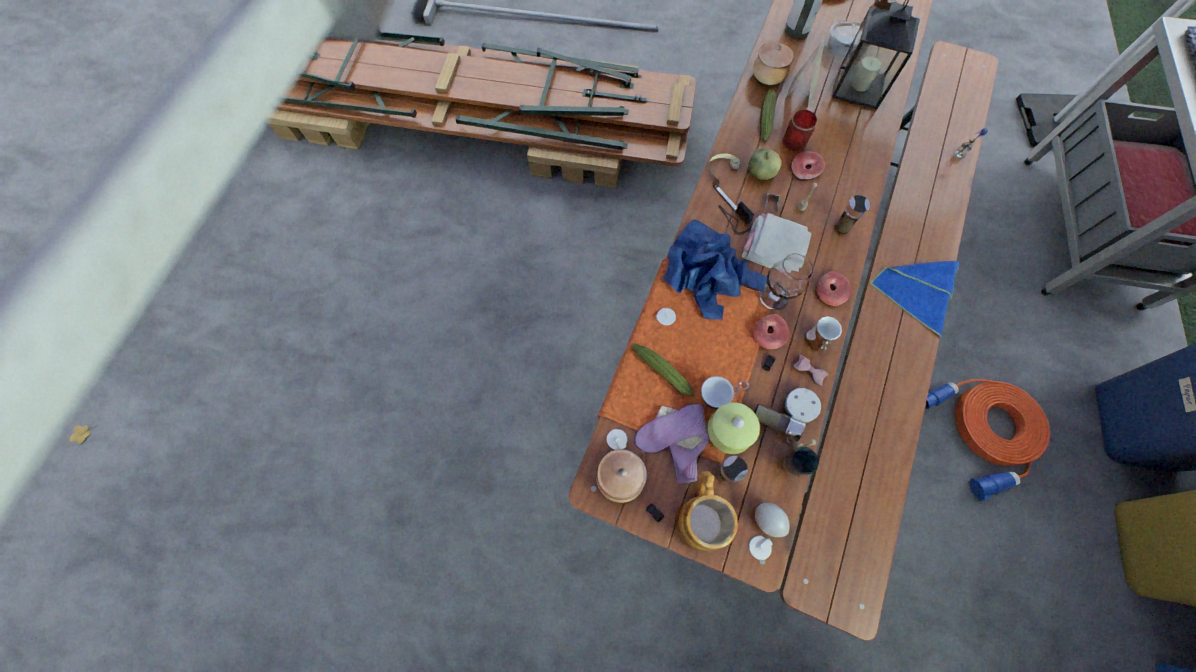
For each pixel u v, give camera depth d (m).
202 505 1.980
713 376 1.342
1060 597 1.842
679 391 1.312
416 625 1.828
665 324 1.392
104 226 0.210
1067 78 2.708
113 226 0.213
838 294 1.397
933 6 2.907
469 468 2.020
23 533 1.949
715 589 1.860
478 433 2.069
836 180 1.564
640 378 1.342
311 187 2.503
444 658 1.791
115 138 2.621
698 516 1.215
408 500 1.980
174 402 2.126
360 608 1.849
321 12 0.312
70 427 2.092
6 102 2.713
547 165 2.422
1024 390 2.112
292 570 1.895
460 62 2.465
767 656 1.785
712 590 1.859
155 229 0.232
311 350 2.202
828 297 1.397
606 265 2.336
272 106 0.287
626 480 1.158
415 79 2.429
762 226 1.487
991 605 1.834
